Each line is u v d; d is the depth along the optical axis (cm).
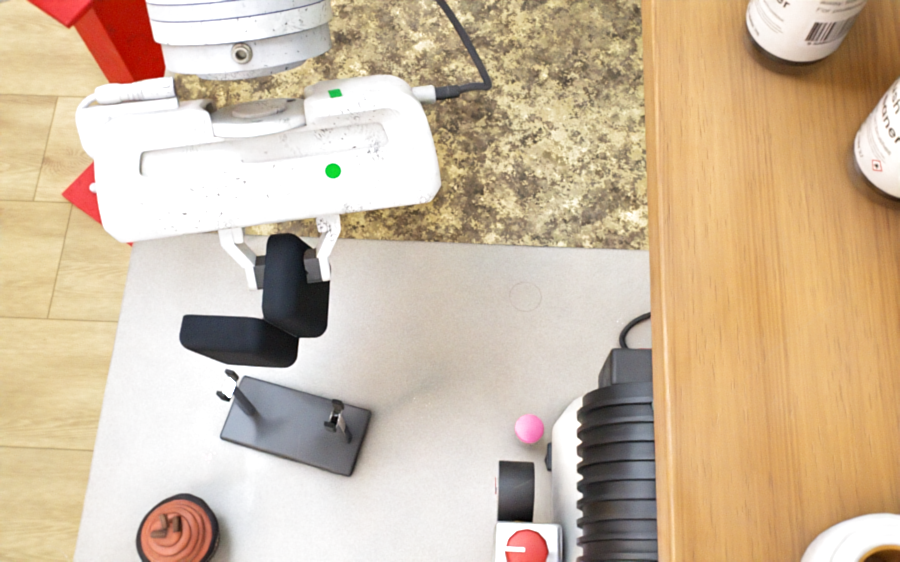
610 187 91.6
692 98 42.1
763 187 40.5
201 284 88.6
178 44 50.6
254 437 82.4
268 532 80.2
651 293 40.9
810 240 39.5
